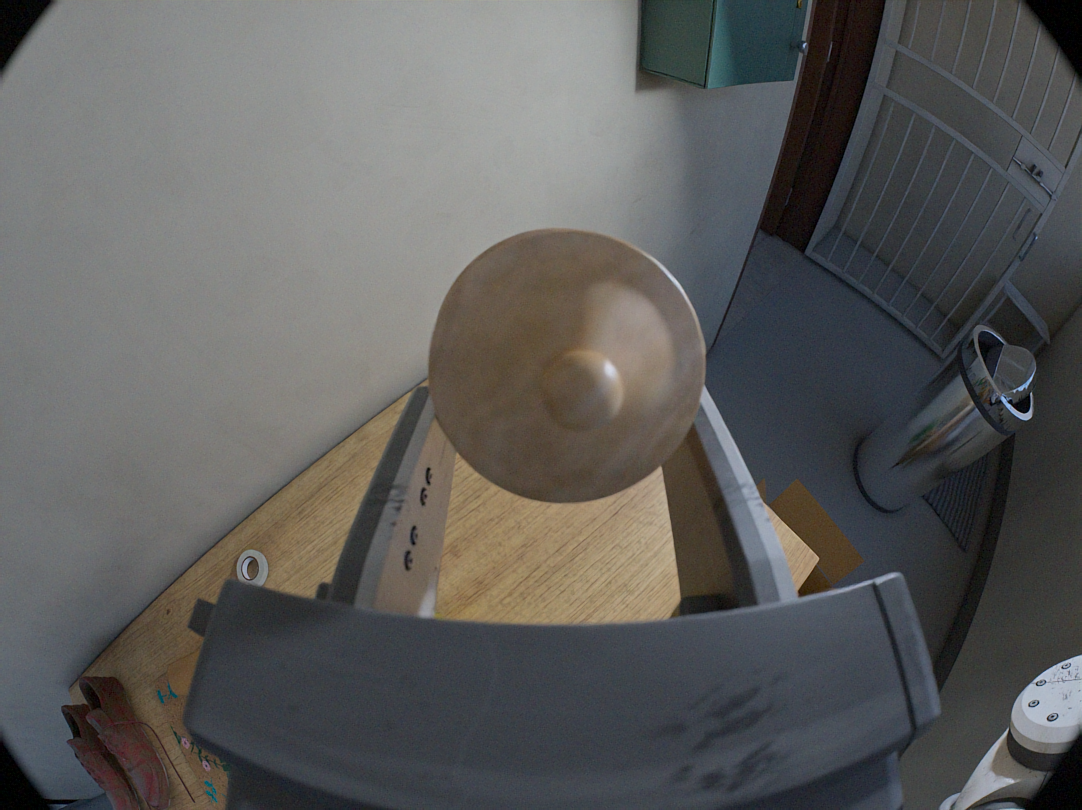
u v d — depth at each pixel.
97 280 0.161
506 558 0.391
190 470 0.324
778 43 0.323
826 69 0.979
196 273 0.229
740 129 0.584
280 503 0.430
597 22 0.288
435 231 0.373
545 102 0.337
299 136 0.221
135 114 0.116
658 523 0.399
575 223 0.502
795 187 1.526
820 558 0.847
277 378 0.351
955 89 0.713
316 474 0.448
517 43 0.268
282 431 0.396
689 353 0.064
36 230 0.096
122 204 0.148
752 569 0.053
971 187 0.967
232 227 0.230
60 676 0.215
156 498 0.302
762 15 0.271
